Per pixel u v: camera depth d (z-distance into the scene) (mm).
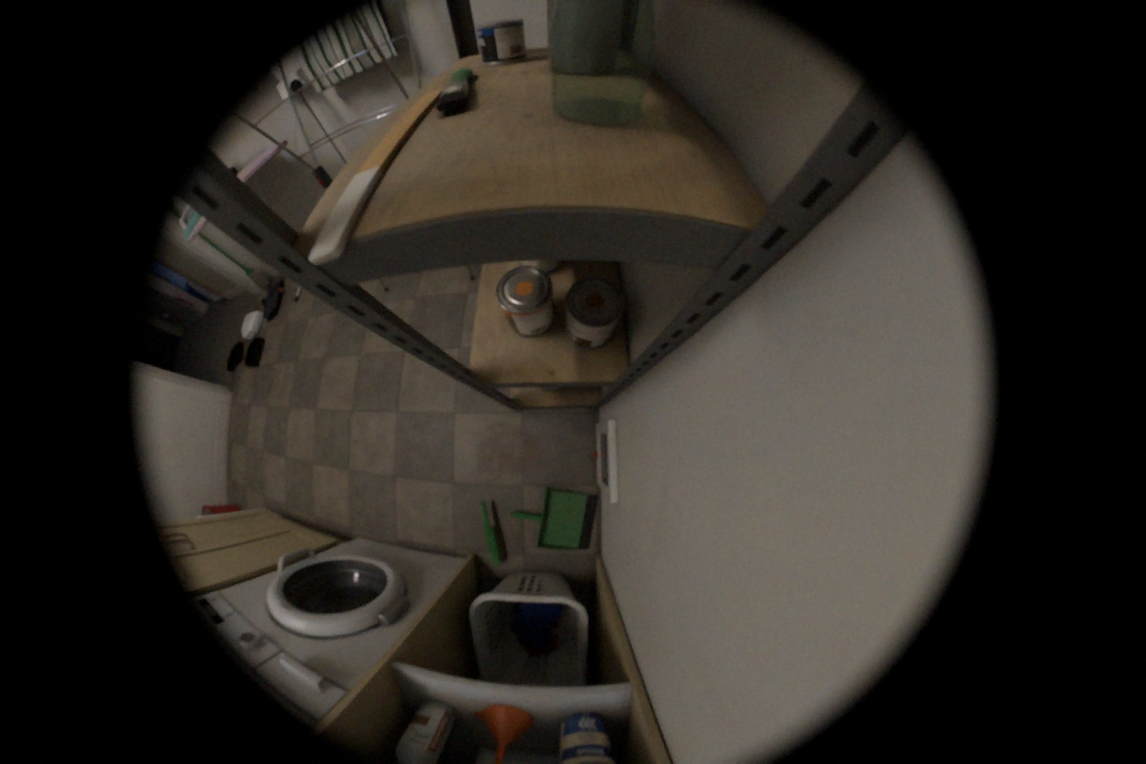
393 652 291
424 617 442
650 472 394
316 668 167
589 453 969
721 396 206
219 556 258
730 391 192
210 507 584
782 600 97
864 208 53
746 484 163
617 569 588
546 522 905
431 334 1080
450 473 945
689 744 94
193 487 537
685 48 115
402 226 106
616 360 518
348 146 600
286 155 475
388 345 1069
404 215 106
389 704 197
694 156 122
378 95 437
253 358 997
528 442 976
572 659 667
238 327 1131
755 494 151
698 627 182
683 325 232
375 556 716
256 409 982
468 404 1009
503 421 995
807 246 97
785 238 102
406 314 1105
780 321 130
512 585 724
